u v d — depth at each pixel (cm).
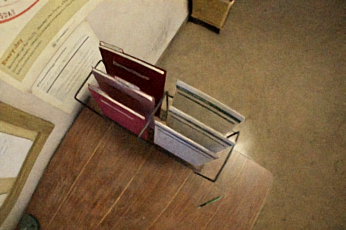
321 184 112.1
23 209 84.8
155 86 52.6
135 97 53.4
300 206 110.3
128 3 80.8
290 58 147.0
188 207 67.9
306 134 123.2
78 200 79.1
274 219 110.6
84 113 92.4
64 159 87.2
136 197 74.5
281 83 141.7
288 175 117.0
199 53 173.0
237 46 166.0
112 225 71.9
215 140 45.1
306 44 148.0
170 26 151.6
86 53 76.8
